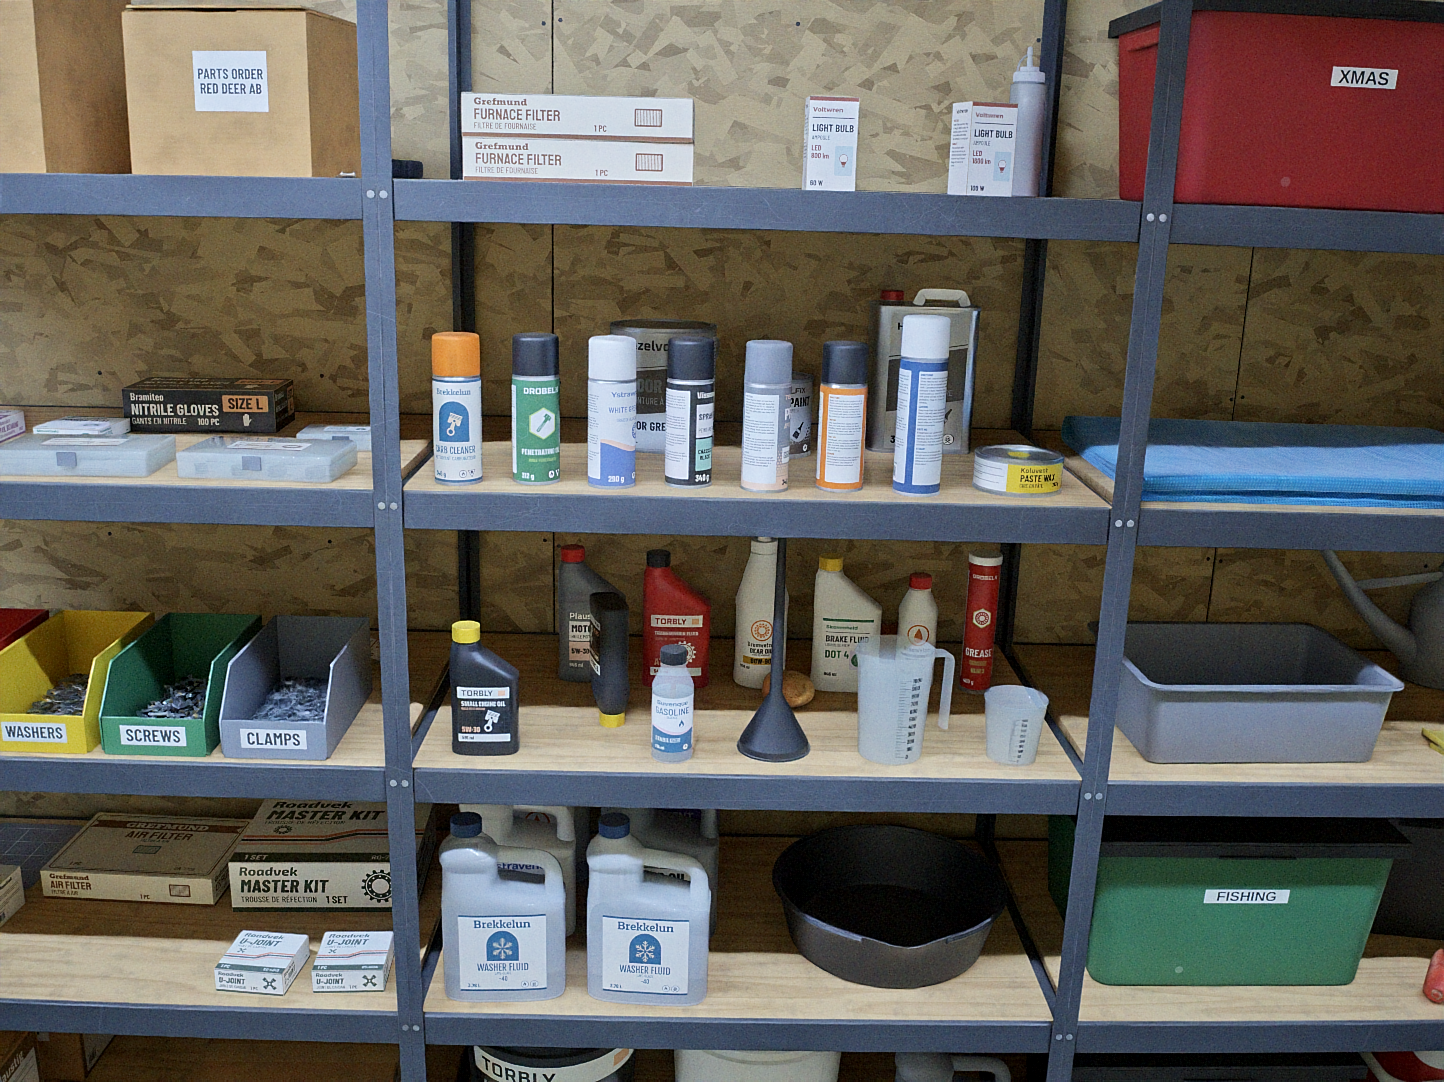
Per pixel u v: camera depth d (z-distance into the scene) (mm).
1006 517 1753
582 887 2313
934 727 2037
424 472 1850
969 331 2036
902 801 1859
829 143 1677
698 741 1962
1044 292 2289
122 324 2278
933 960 2017
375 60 1587
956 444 2081
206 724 1846
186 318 2277
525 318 2287
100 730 1837
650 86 2190
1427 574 2241
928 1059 2071
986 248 2268
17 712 1930
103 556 2387
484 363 2307
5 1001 1927
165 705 1981
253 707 1974
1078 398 2339
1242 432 2142
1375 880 2000
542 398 1764
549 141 1703
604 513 1743
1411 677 2268
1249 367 2329
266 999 1964
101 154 1872
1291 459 1996
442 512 1739
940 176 2235
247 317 2279
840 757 1921
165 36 1676
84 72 1805
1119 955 2038
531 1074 2022
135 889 2199
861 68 2188
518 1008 1966
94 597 2407
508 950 1954
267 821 2311
